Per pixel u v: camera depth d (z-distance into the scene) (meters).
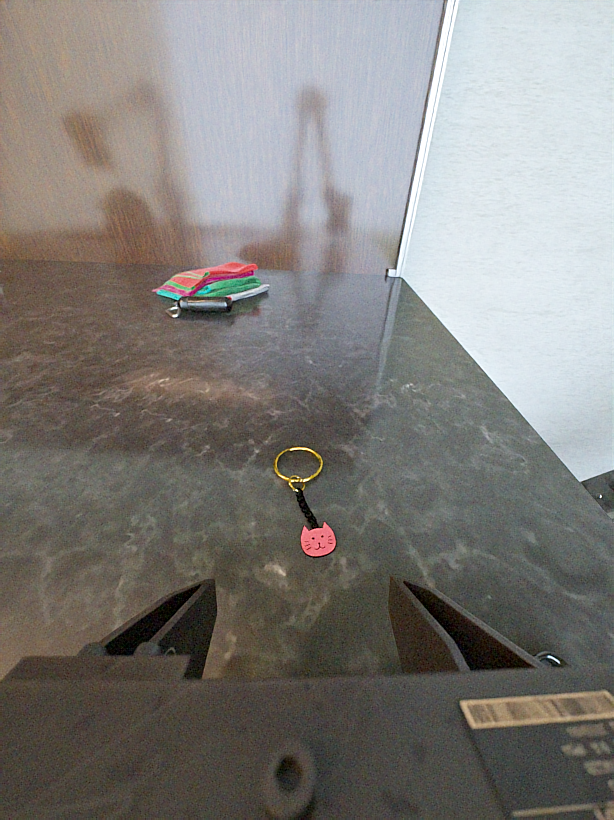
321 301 0.508
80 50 0.518
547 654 0.108
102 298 0.485
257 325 0.400
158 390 0.258
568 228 0.679
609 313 0.792
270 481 0.178
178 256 0.731
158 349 0.328
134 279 0.604
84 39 0.509
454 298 0.801
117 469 0.182
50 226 0.708
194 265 0.742
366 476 0.184
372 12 0.468
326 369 0.301
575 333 0.834
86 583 0.128
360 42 0.489
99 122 0.580
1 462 0.183
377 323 0.423
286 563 0.138
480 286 0.776
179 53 0.513
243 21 0.484
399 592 0.085
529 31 0.502
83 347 0.326
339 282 0.637
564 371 0.912
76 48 0.516
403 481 0.182
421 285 0.787
